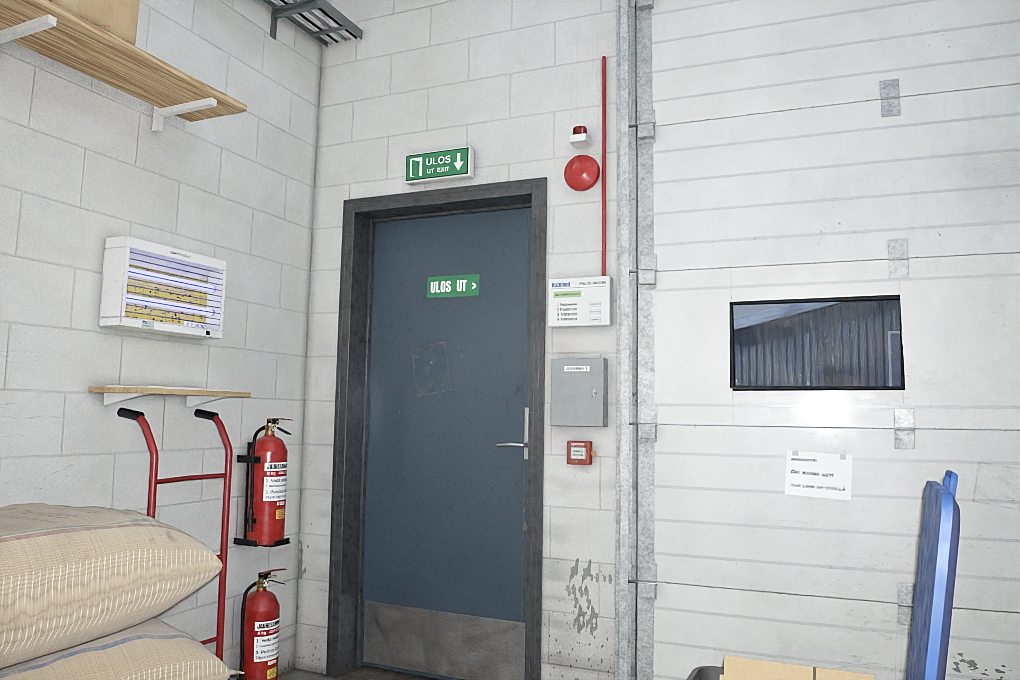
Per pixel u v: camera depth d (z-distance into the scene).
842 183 2.557
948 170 2.429
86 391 2.386
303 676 3.194
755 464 2.577
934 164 2.448
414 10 3.404
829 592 2.442
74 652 1.507
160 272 2.666
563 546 2.871
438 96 3.303
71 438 2.331
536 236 3.036
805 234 2.588
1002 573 2.253
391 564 3.322
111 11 2.151
